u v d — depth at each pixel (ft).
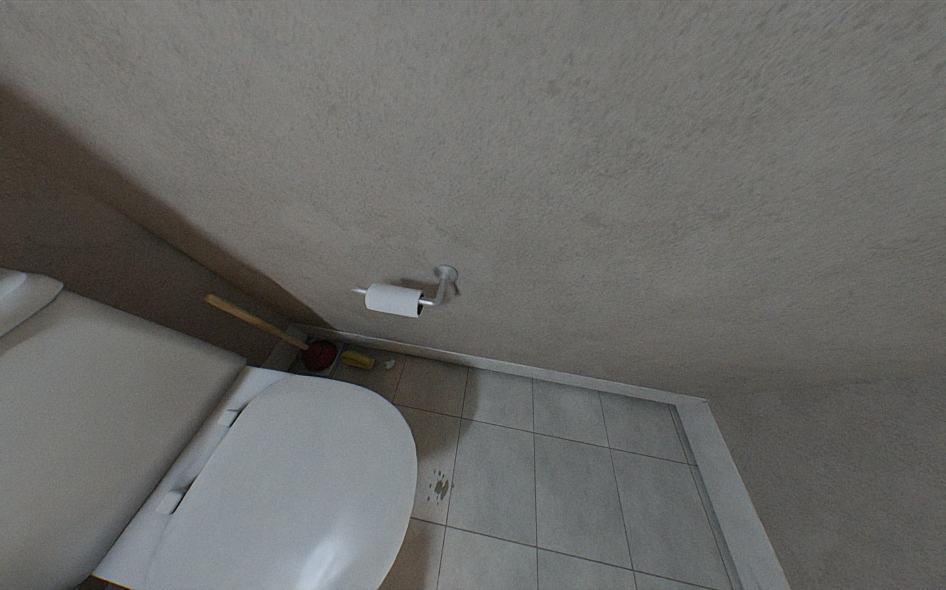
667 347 1.728
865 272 0.885
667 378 2.319
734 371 1.886
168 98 0.786
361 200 1.024
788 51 0.475
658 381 2.450
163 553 1.164
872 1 0.412
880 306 1.017
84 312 1.045
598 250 1.029
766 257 0.906
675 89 0.552
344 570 1.155
